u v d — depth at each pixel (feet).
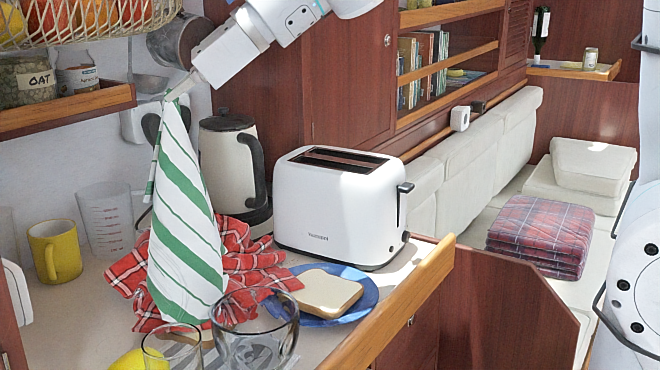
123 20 2.870
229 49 2.448
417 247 3.723
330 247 3.465
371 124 5.065
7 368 2.045
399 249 3.587
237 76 4.366
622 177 7.466
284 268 3.296
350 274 3.307
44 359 2.707
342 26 4.352
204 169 3.951
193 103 4.454
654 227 1.341
